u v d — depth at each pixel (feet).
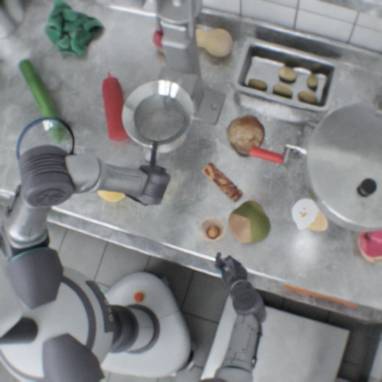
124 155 4.514
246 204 4.155
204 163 4.433
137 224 4.345
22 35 4.952
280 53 4.468
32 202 2.699
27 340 2.887
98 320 3.156
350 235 4.167
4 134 4.676
